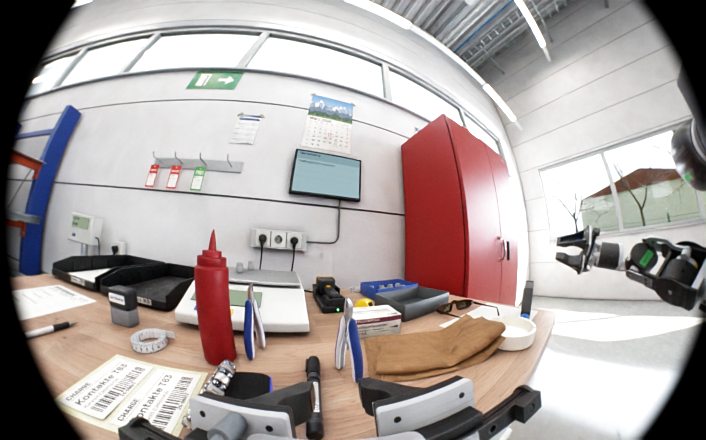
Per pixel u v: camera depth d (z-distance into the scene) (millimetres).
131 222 410
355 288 766
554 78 1458
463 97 2030
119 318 94
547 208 2077
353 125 1051
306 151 863
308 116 929
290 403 57
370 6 939
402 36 1773
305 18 1071
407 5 1884
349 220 939
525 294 261
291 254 788
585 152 1293
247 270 484
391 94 1320
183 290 290
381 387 73
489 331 203
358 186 956
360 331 307
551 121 1791
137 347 79
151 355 89
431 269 813
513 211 960
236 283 352
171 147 553
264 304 312
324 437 79
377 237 992
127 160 402
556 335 843
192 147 616
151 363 78
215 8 629
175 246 532
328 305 453
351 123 1046
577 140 1392
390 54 1458
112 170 343
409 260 985
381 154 1100
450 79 2009
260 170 778
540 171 2191
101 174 296
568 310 1140
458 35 2036
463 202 678
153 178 467
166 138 536
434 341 260
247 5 793
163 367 85
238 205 711
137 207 436
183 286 293
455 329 274
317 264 833
